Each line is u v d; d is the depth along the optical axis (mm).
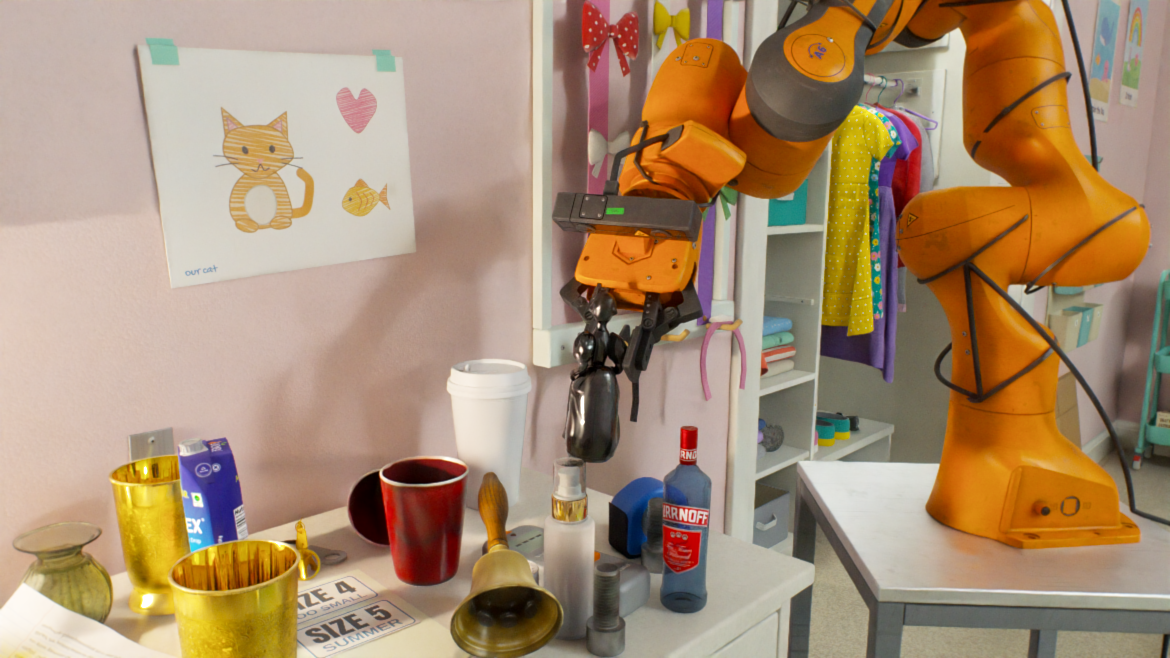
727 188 1366
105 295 765
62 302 741
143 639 670
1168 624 837
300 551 773
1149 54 3523
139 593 711
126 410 790
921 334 3066
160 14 769
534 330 1153
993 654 2192
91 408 768
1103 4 2933
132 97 760
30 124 707
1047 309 2898
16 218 708
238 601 508
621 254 763
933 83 2915
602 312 717
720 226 1426
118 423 787
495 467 923
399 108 956
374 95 932
